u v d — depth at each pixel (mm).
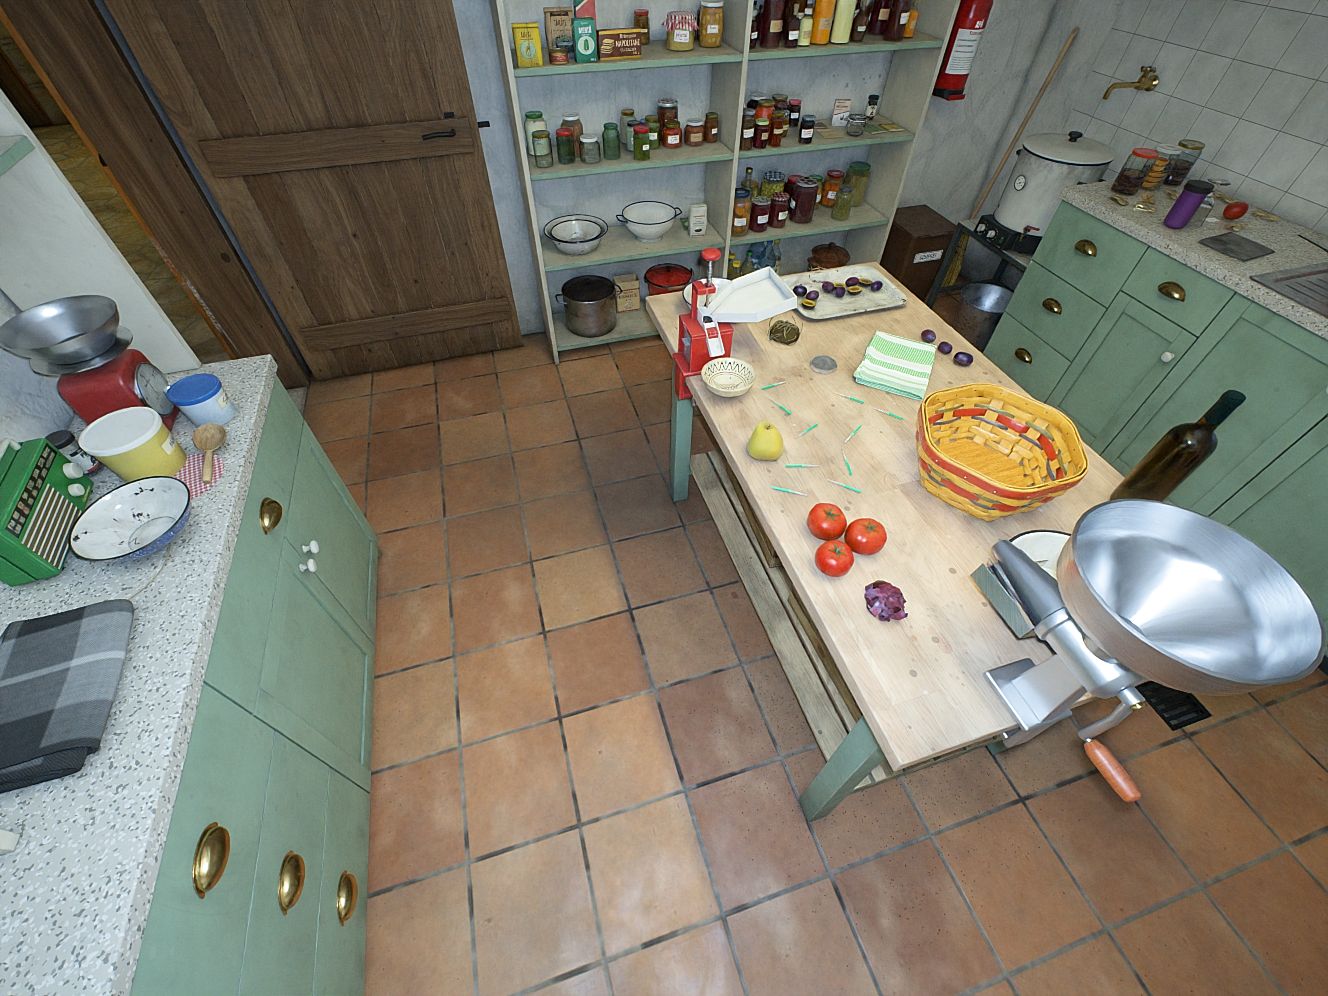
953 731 874
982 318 2824
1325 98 1885
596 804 1567
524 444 2513
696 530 2200
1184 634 698
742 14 2084
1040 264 2415
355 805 1395
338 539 1693
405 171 2267
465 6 2058
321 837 1204
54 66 1767
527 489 2336
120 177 2004
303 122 2060
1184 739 1689
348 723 1478
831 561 1027
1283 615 636
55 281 1203
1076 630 765
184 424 1285
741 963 1344
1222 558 694
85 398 1143
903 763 845
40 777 783
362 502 2286
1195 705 1764
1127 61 2411
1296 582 629
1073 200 2202
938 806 1568
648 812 1554
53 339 1134
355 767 1442
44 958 667
